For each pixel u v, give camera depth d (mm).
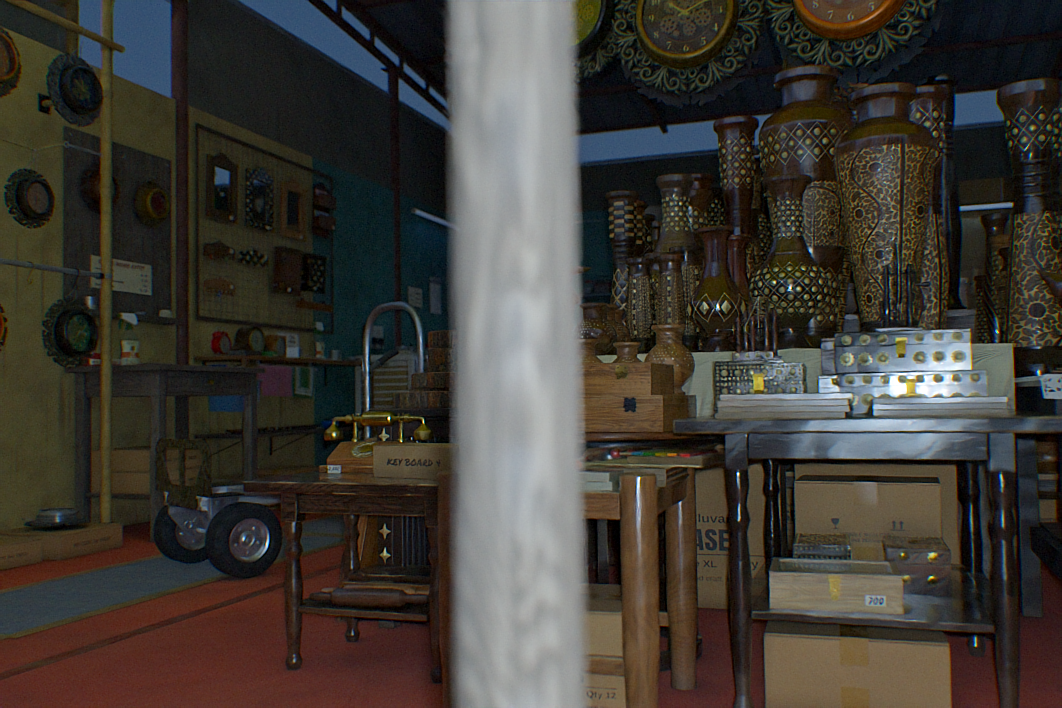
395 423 2518
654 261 2726
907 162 2377
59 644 2387
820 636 1762
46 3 4747
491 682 519
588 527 3177
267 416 5806
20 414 4129
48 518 3825
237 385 4690
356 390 6616
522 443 520
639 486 1607
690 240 2986
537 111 530
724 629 2437
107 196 4140
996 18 7142
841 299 3016
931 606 1764
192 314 5190
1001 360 2266
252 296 5697
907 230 2394
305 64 6355
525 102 528
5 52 3640
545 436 524
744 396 1700
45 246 4278
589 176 9443
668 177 2990
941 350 1954
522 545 518
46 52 4311
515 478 518
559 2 543
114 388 4245
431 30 7501
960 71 8043
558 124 538
